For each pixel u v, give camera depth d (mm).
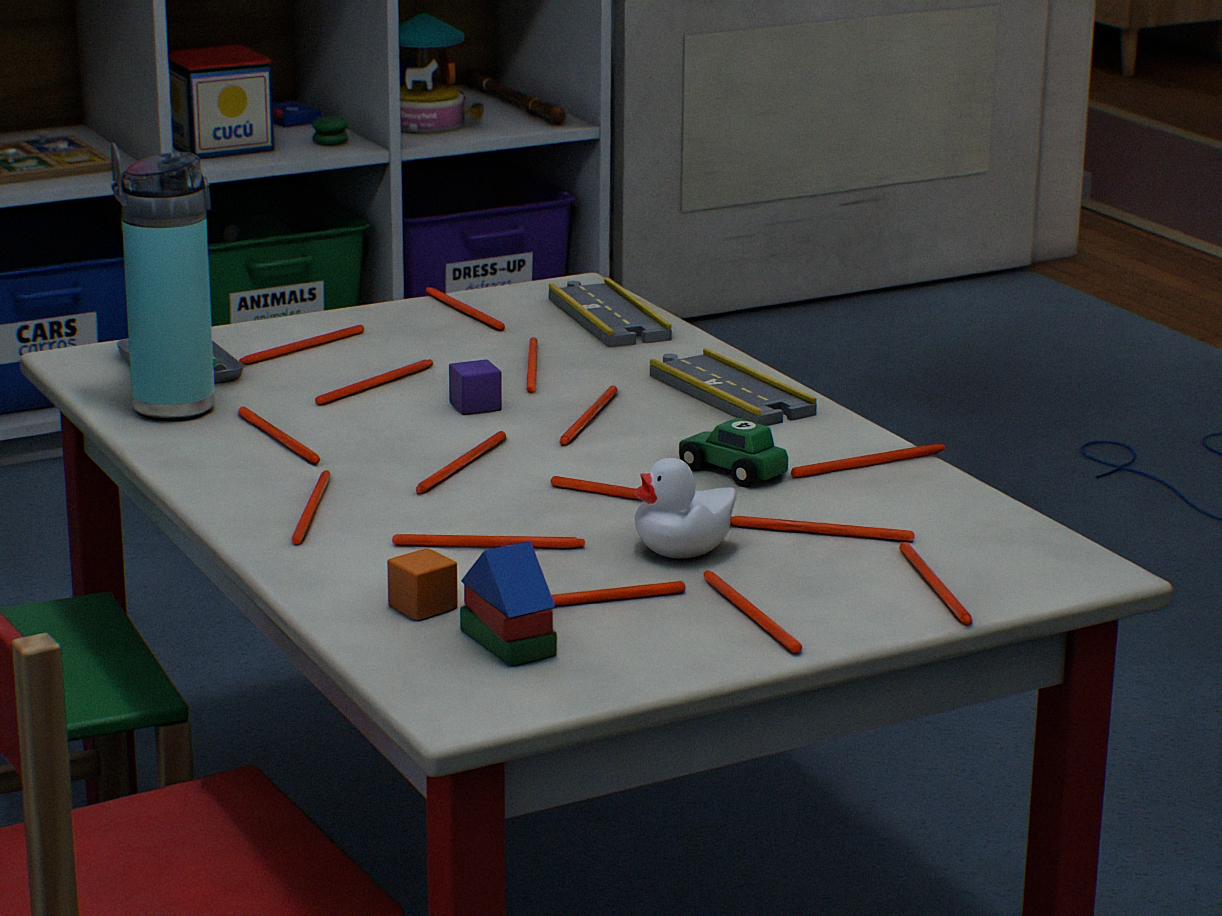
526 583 1940
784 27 4366
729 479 2307
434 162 4359
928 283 4709
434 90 4035
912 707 2057
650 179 4338
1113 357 4315
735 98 4365
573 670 1932
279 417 2452
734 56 4338
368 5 3884
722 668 1937
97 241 3993
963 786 2881
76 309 3794
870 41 4457
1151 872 2705
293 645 2142
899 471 2329
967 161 4634
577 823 2794
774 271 4515
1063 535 2189
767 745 1999
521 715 1860
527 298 2818
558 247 4144
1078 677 2119
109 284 3804
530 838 2763
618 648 1969
